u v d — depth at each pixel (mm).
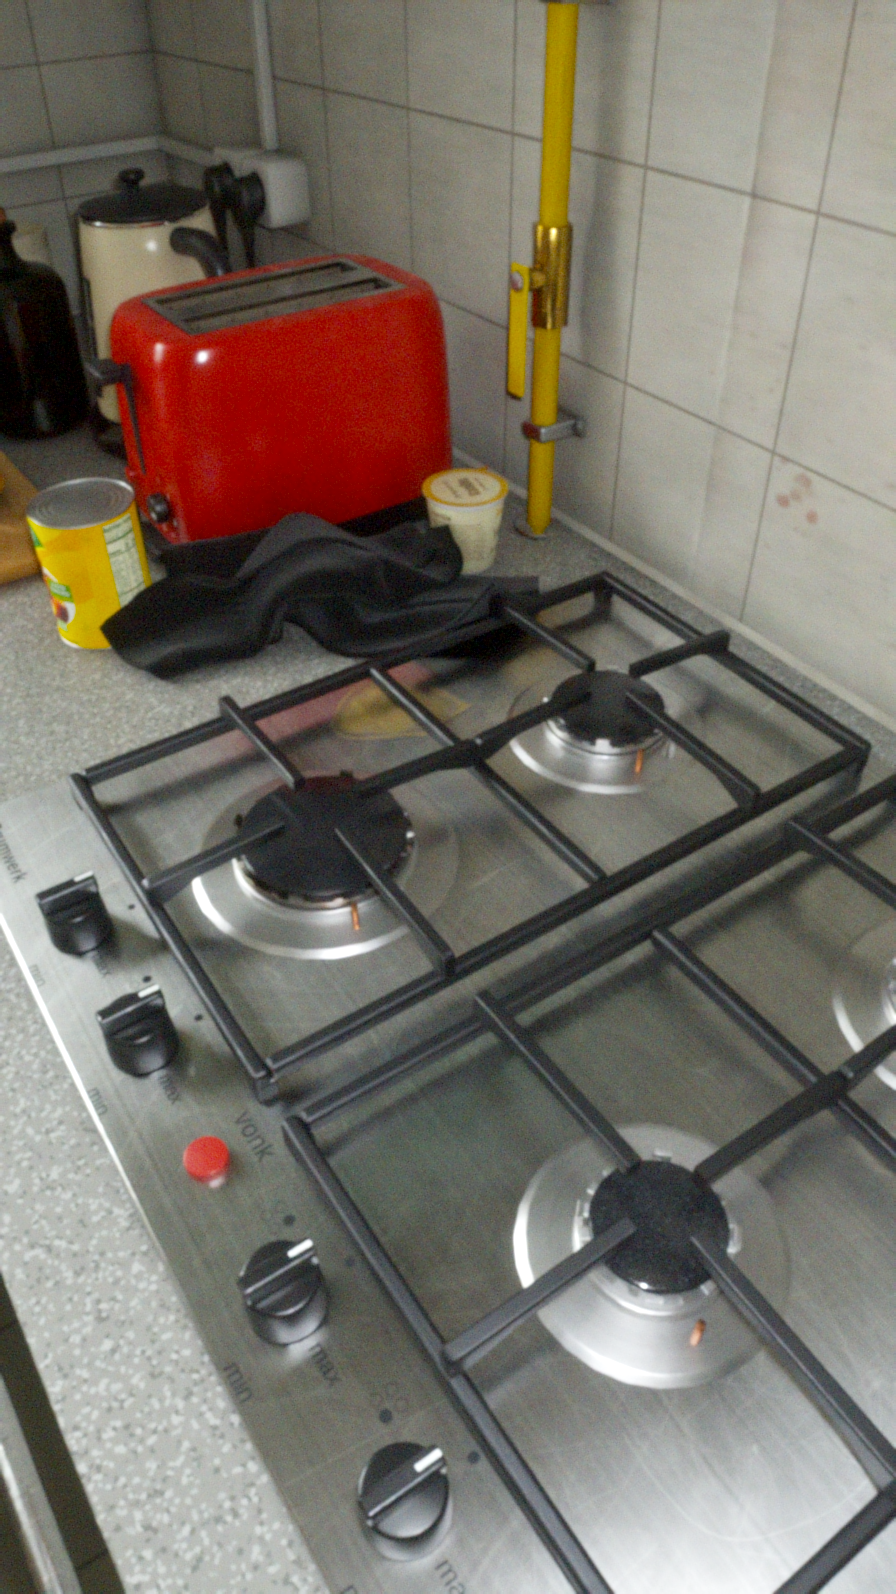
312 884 572
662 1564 354
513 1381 402
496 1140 479
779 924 573
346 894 574
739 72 612
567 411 866
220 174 1106
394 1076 481
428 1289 429
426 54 841
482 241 877
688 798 650
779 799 619
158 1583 356
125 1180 466
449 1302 425
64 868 611
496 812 642
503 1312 384
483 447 994
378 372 810
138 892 566
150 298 811
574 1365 406
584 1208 434
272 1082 488
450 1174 467
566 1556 339
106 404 1023
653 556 851
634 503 846
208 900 588
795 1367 370
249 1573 359
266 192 1063
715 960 555
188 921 580
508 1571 354
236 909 582
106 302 954
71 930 552
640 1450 382
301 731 703
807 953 558
